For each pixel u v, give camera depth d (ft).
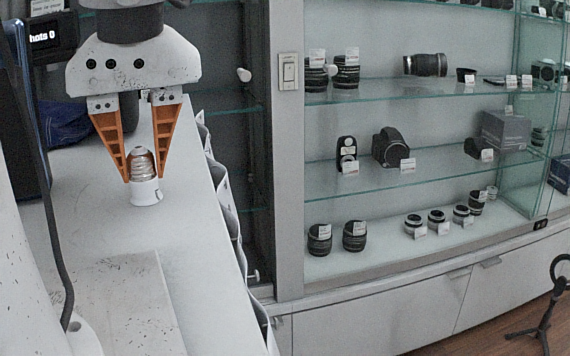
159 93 1.016
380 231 4.665
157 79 0.972
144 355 0.604
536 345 4.508
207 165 1.437
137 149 1.129
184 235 1.025
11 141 1.075
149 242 0.993
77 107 1.951
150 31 0.887
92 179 1.336
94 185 1.292
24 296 0.414
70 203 1.175
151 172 1.155
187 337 0.704
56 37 1.953
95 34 0.915
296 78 2.912
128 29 0.850
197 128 1.828
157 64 0.949
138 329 0.659
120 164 1.123
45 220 1.075
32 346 0.411
